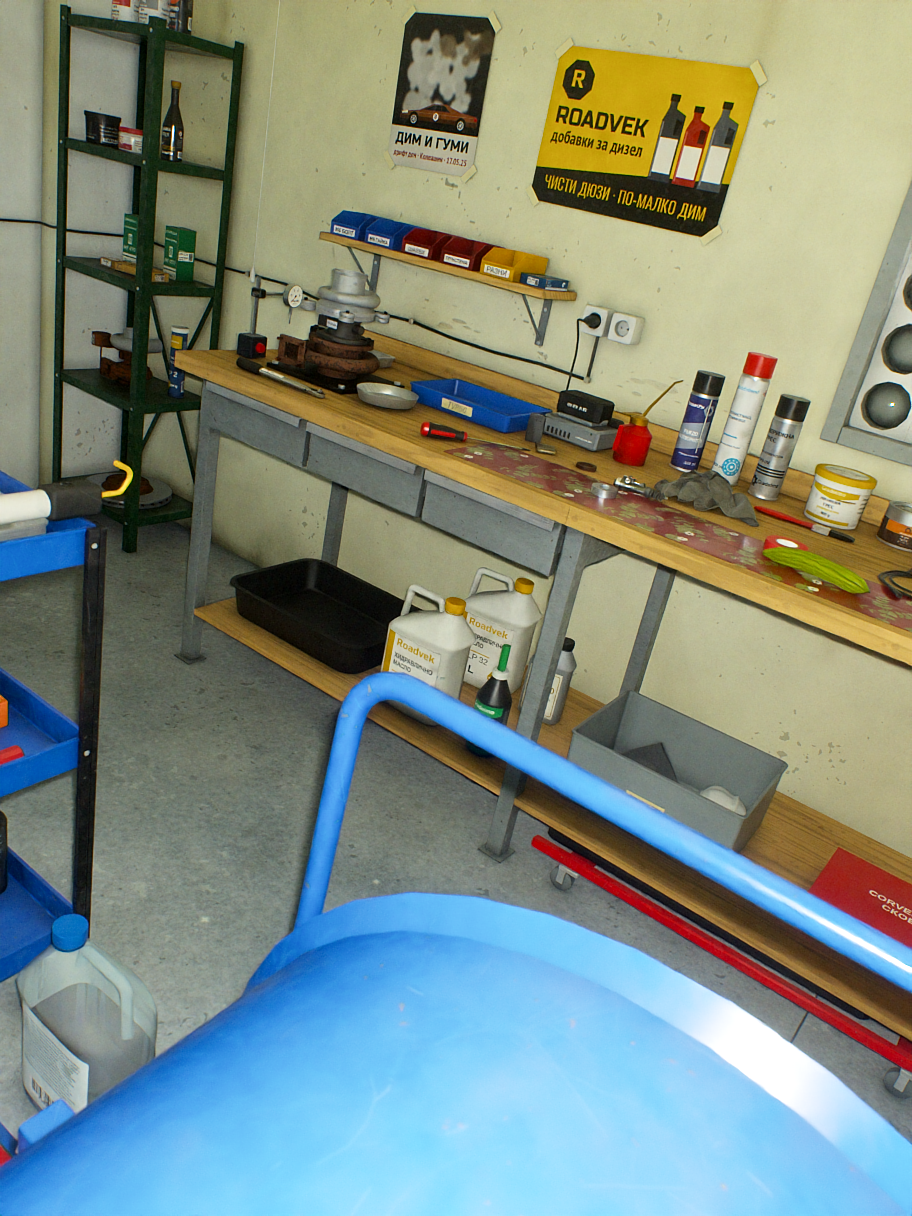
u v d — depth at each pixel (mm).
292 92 2835
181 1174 472
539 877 2143
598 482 1983
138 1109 551
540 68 2359
